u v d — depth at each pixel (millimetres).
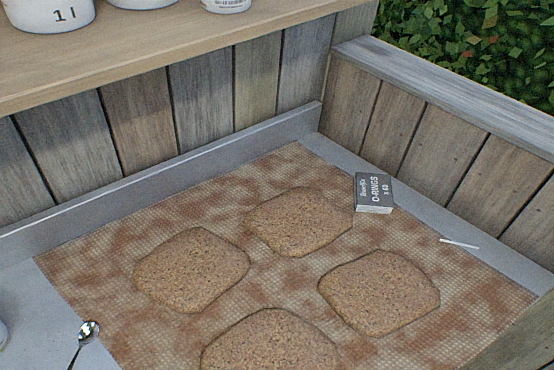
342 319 847
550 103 1578
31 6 516
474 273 933
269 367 767
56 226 909
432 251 968
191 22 578
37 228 883
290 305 871
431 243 982
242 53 930
